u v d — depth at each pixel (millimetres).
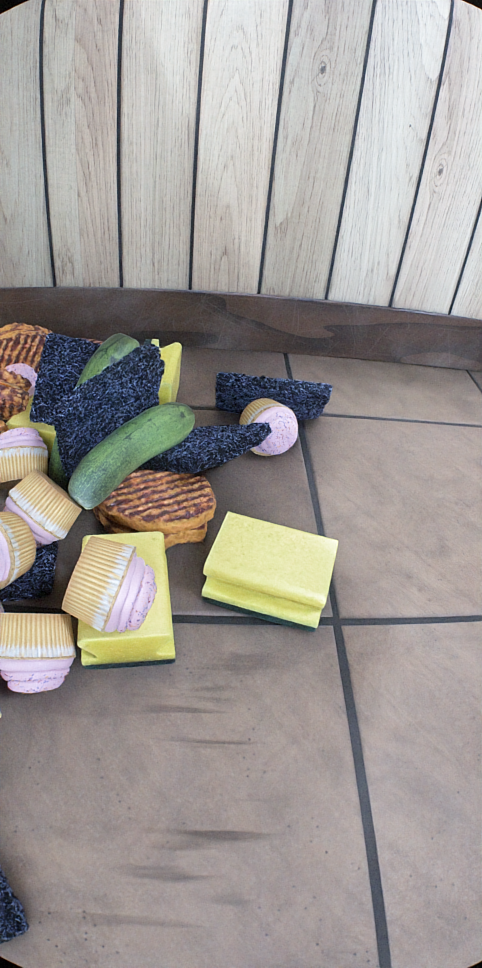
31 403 535
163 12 444
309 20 455
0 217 601
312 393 549
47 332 606
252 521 432
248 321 724
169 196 602
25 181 572
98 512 469
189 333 733
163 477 477
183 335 735
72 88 498
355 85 510
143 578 327
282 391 548
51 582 407
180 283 686
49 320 706
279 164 579
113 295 687
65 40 456
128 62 483
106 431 466
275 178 591
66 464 448
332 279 688
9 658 311
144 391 495
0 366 578
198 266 670
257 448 551
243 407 610
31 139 535
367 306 711
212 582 416
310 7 444
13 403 495
